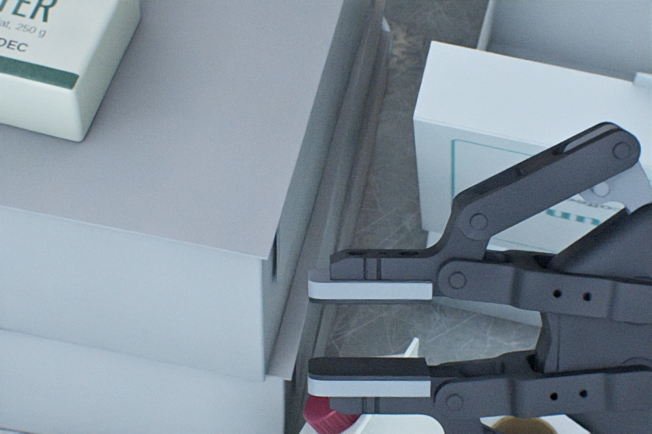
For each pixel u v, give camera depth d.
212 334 0.719
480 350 1.008
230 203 0.670
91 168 0.679
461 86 0.745
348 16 0.764
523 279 0.491
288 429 0.813
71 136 0.682
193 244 0.659
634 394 0.494
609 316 0.491
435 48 0.750
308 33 0.724
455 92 0.744
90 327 0.738
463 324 1.019
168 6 0.731
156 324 0.723
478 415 0.502
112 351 0.753
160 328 0.725
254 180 0.677
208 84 0.706
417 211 1.067
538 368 0.514
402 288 0.496
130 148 0.686
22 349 0.776
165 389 0.782
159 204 0.669
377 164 1.088
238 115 0.697
